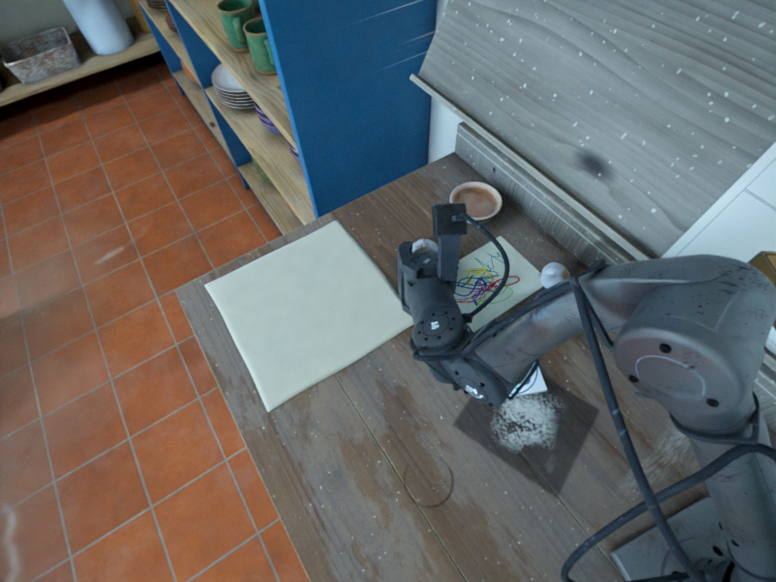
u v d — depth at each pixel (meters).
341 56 0.714
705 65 0.367
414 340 0.487
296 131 0.772
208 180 2.034
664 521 0.227
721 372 0.201
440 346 0.462
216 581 1.154
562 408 0.595
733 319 0.209
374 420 0.593
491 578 0.489
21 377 1.501
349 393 0.616
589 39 0.434
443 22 0.567
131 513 1.252
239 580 1.154
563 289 0.282
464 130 0.831
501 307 0.687
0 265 1.787
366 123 0.852
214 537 1.213
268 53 0.897
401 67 0.801
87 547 1.205
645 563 0.478
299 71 0.690
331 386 0.622
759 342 0.211
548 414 0.589
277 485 0.551
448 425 0.587
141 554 1.193
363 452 0.570
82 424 1.403
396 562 0.500
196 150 2.160
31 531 1.229
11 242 1.857
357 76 0.760
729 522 0.306
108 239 1.848
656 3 0.385
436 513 0.528
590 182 0.461
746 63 0.346
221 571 1.167
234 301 0.706
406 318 0.679
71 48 2.168
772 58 0.333
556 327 0.302
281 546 1.197
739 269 0.224
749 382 0.203
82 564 1.181
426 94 0.888
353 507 0.534
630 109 0.418
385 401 0.608
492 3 0.509
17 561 1.187
